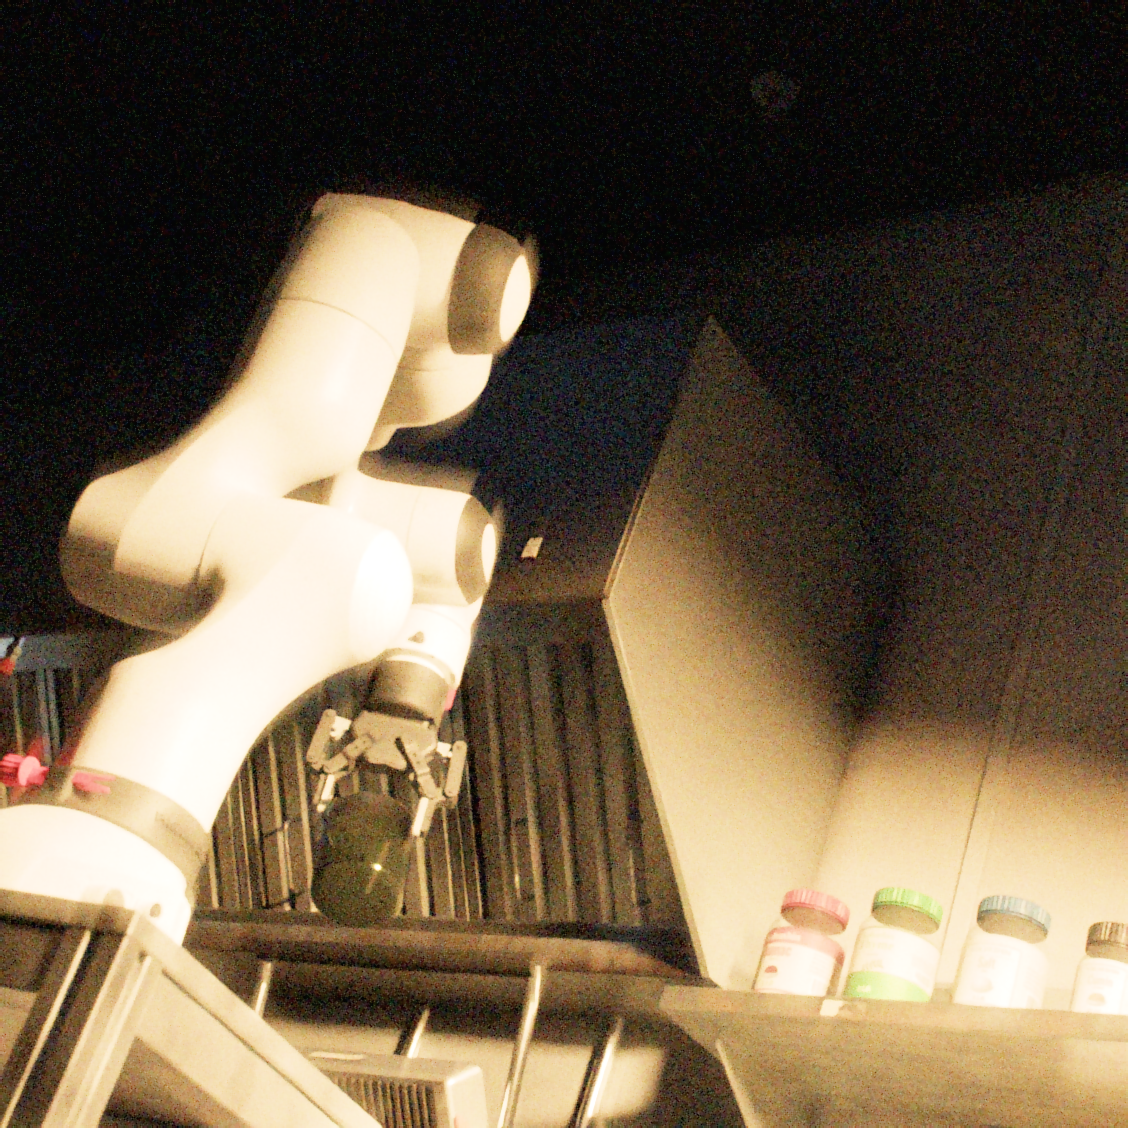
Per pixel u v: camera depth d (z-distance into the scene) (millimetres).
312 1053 2471
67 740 1423
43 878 1284
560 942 2716
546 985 2758
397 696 2019
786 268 3494
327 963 2585
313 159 3687
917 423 3133
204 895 3163
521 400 2716
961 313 3216
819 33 3137
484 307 1670
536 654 2772
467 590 2053
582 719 2736
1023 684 2762
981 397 3094
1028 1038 2172
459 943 2807
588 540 2496
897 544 3018
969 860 2653
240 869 3111
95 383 4473
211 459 1513
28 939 1149
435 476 2721
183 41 3576
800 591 2773
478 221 3613
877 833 2750
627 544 2473
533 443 2654
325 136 3677
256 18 3474
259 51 3536
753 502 2695
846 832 2777
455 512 2022
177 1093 1225
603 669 2711
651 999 2685
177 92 3695
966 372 3139
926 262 3322
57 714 3322
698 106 3342
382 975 2926
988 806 2683
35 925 1160
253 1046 1239
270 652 1446
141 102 3748
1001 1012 2195
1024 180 3268
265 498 1504
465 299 1667
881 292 3338
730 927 2597
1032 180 3263
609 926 2731
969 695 2799
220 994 1204
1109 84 3055
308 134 3686
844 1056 2379
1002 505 2956
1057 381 3033
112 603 1509
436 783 2886
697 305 3561
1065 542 2859
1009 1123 2405
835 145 3325
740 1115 2613
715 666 2604
